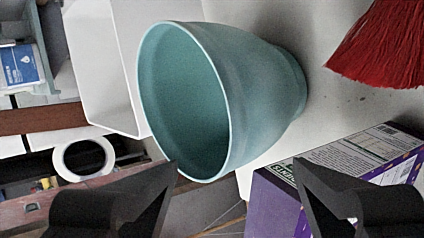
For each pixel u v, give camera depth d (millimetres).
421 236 87
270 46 288
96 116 1361
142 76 361
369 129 239
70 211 100
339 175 135
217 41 251
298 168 160
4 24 1688
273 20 327
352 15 255
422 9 164
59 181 3036
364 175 188
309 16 290
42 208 1669
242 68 246
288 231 179
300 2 293
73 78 2358
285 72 278
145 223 141
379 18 181
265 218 193
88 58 1327
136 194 121
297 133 346
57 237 95
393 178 217
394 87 164
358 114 278
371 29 183
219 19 397
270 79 258
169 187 160
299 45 310
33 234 1375
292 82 286
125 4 812
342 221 136
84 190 108
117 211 104
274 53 280
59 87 2328
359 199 97
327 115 307
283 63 283
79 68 1316
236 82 240
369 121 271
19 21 1695
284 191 174
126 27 819
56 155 2960
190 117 386
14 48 1253
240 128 243
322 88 303
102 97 1369
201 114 388
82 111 2285
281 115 271
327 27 278
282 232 184
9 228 1454
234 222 1773
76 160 4025
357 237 98
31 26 1336
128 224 141
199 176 316
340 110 293
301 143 345
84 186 1950
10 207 1729
